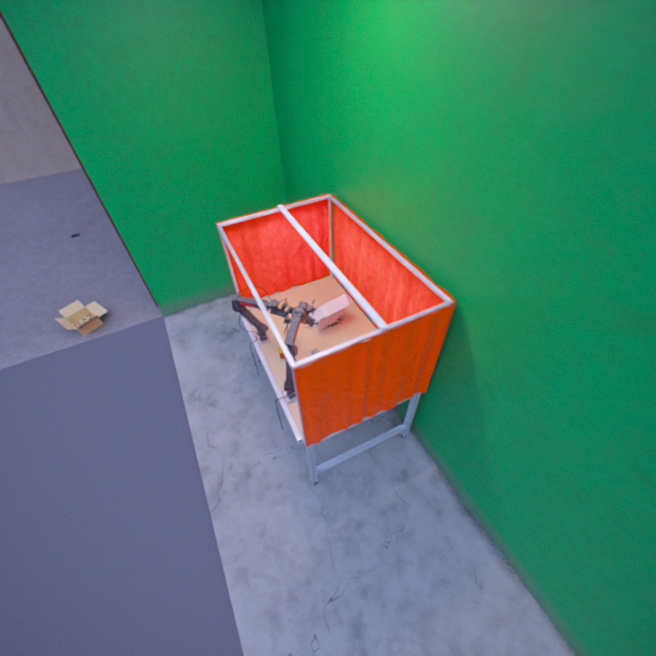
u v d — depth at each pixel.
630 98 0.885
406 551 2.286
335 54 1.987
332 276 3.154
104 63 2.435
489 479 2.074
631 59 0.858
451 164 1.494
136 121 2.727
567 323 1.260
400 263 2.086
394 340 1.688
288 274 2.986
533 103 1.103
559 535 1.690
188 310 4.056
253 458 2.774
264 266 2.805
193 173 3.160
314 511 2.480
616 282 1.065
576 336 1.246
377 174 2.025
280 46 2.589
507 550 2.169
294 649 1.975
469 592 2.122
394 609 2.080
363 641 1.986
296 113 2.745
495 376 1.710
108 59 2.431
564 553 1.703
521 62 1.093
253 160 3.327
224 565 2.274
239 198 3.507
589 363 1.237
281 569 2.245
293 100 2.712
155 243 3.417
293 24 2.301
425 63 1.433
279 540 2.362
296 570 2.238
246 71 2.841
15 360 3.611
